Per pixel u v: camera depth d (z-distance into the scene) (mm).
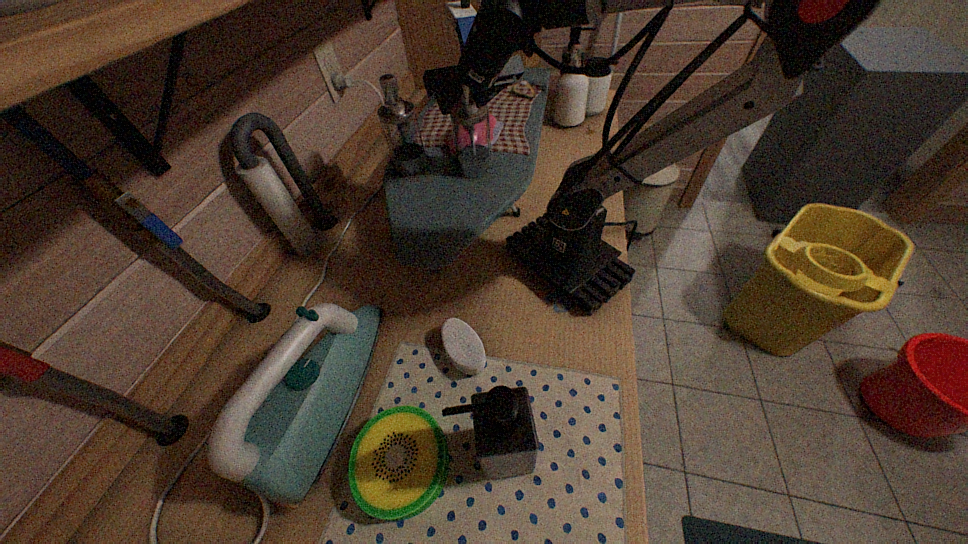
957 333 1362
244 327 584
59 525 394
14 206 349
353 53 850
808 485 1093
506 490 398
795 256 1145
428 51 1091
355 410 475
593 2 300
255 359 542
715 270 1664
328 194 791
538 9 323
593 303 518
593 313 538
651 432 1231
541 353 505
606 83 871
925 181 1631
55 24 189
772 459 1146
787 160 1667
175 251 461
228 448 339
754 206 1901
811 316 1150
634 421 434
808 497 1073
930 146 1764
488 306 567
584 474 401
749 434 1199
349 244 695
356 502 377
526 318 546
